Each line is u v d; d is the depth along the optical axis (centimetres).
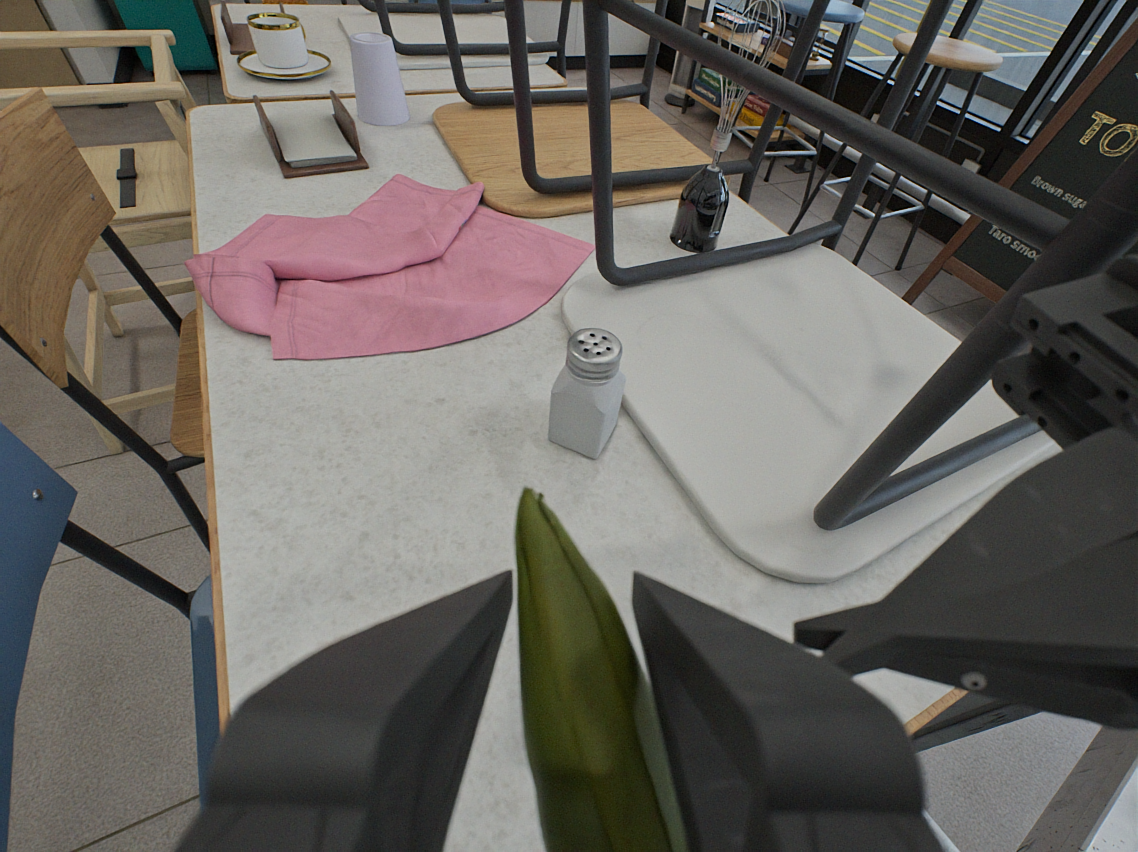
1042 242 18.4
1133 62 145.5
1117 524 9.6
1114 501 9.8
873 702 6.9
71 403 132.4
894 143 21.9
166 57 99.4
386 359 47.5
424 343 48.7
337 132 74.6
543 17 323.9
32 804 81.4
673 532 38.5
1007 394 16.3
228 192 63.9
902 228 245.2
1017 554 10.2
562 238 64.1
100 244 98.8
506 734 29.0
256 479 38.0
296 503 37.1
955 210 199.9
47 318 60.3
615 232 66.7
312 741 6.3
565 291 57.2
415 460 40.5
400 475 39.4
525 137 61.0
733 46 317.8
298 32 88.2
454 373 47.2
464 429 43.0
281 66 89.2
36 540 43.8
